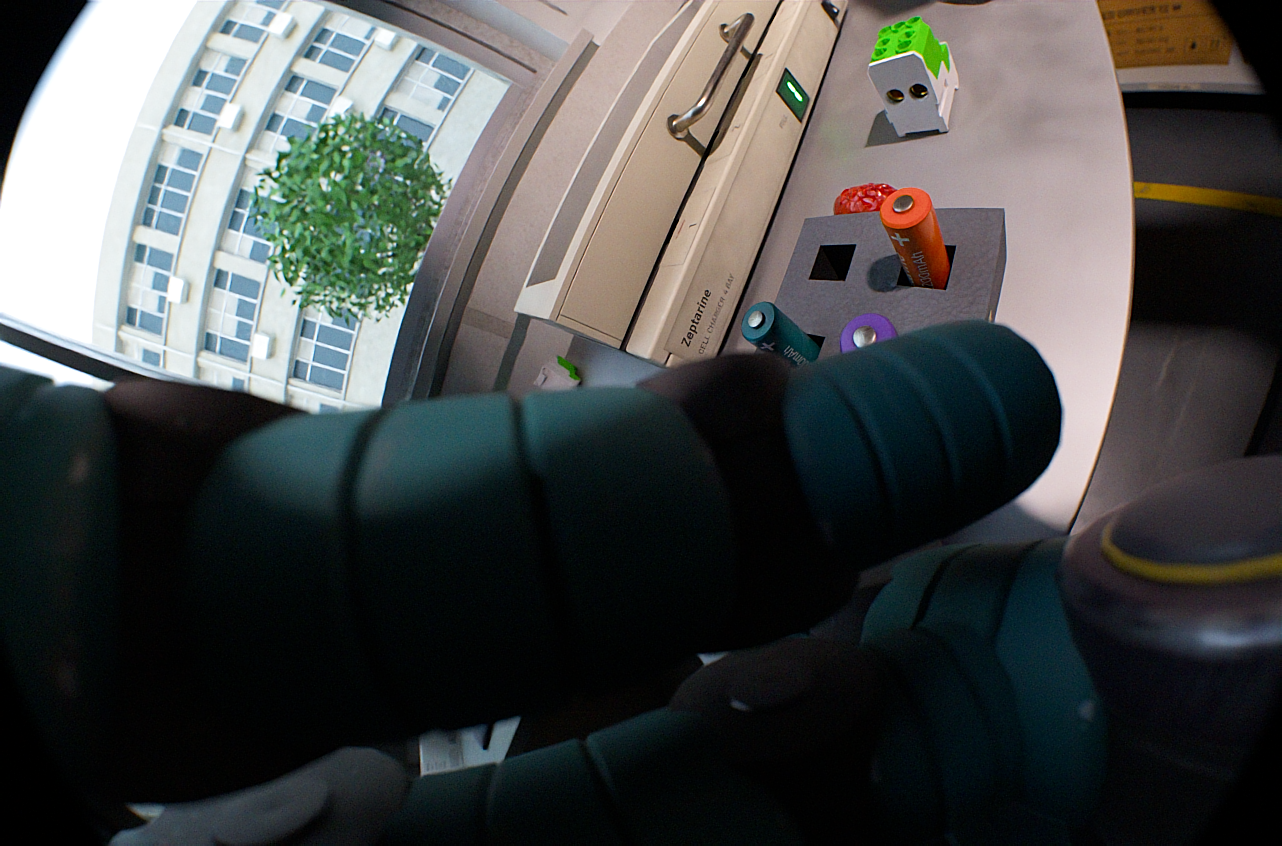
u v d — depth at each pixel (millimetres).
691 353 212
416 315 462
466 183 429
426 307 460
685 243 194
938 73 92
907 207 76
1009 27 68
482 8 285
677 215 214
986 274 78
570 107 384
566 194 332
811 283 143
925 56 84
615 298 211
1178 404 200
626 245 202
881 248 115
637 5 347
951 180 113
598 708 358
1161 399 231
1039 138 72
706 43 169
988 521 86
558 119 384
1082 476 61
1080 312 66
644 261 212
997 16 72
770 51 170
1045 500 70
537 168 400
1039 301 80
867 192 130
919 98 105
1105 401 57
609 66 380
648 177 192
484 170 429
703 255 192
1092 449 59
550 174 413
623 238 200
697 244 188
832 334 129
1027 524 74
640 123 175
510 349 499
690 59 170
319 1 173
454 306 426
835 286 132
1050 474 71
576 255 189
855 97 168
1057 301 74
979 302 80
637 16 357
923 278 95
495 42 342
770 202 204
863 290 120
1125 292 51
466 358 446
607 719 346
